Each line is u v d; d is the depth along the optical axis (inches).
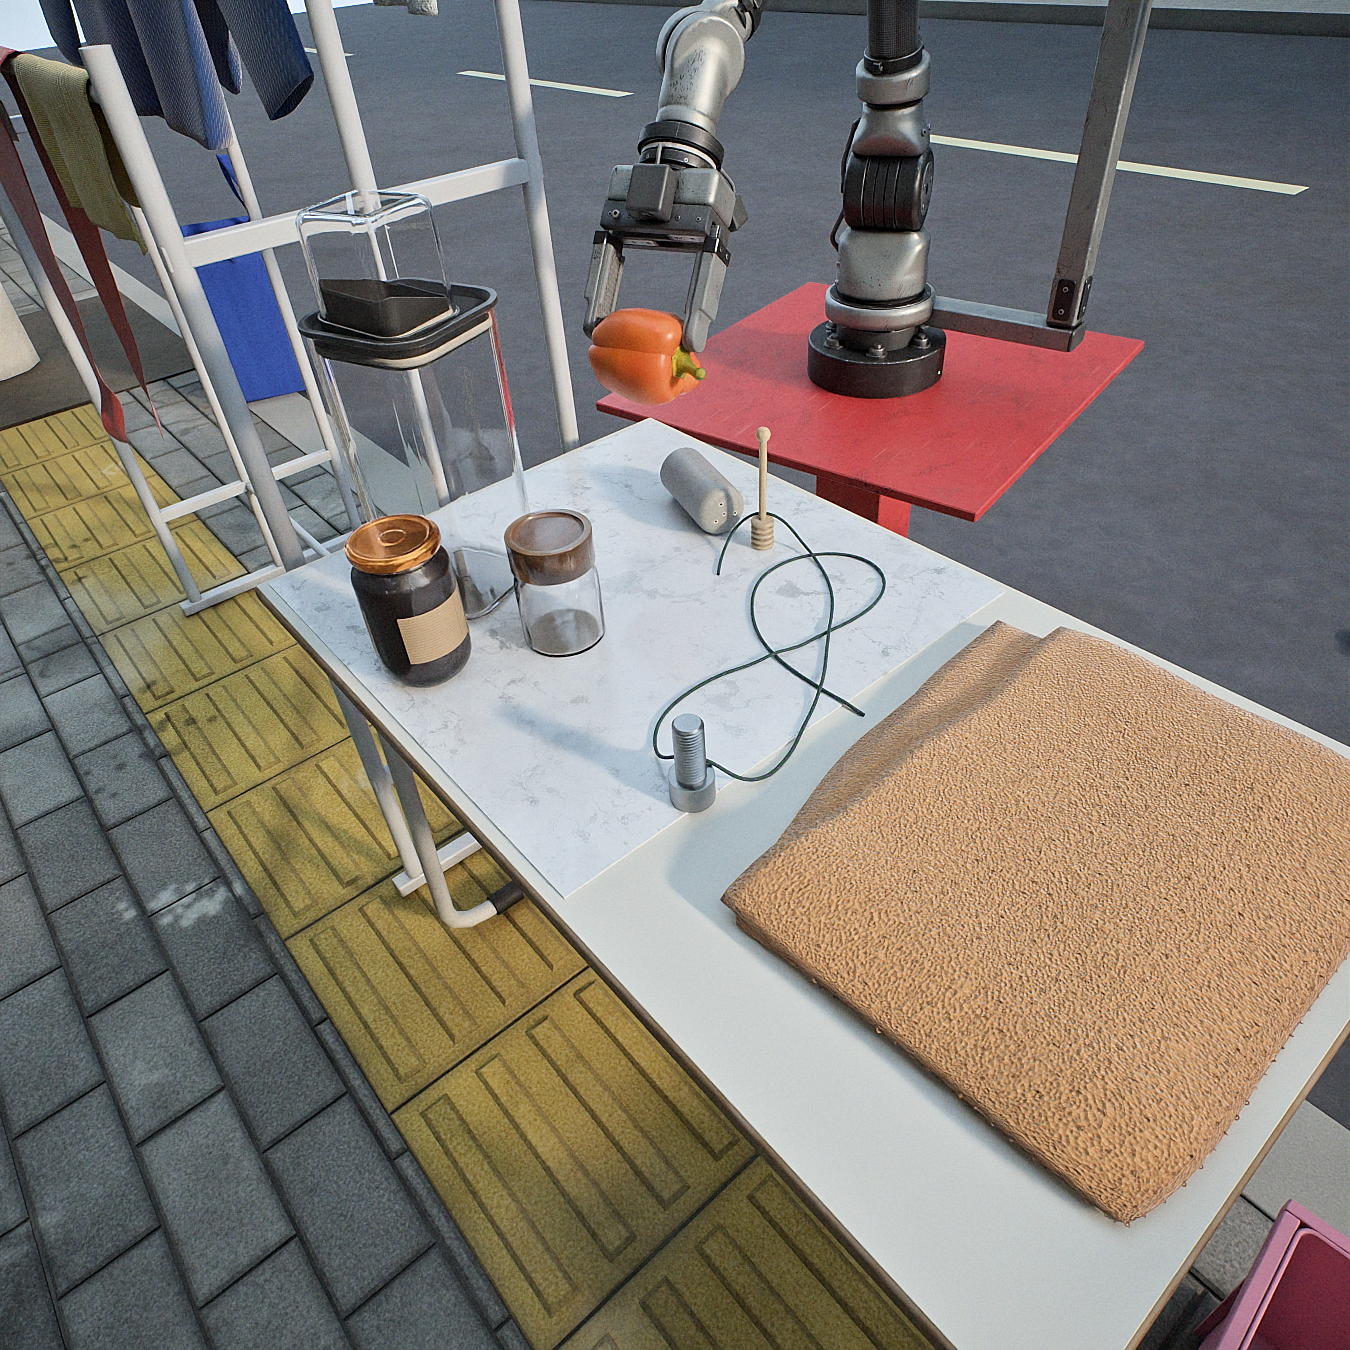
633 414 45.41
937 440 41.26
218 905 49.61
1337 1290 28.41
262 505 34.72
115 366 110.58
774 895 20.46
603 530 33.87
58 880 51.62
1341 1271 27.88
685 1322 33.93
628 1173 38.11
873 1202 16.40
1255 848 20.73
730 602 30.03
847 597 29.83
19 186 39.76
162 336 117.51
